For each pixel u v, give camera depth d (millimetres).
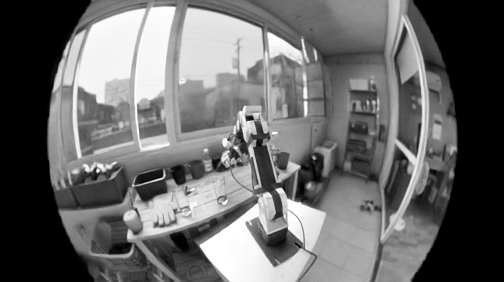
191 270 492
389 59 725
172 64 609
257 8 900
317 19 973
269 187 330
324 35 1297
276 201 302
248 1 813
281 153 871
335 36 1221
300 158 1785
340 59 1803
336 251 663
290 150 1560
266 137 384
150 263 476
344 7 566
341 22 847
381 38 650
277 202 301
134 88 475
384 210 718
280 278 195
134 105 498
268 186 330
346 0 449
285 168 806
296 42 1424
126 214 233
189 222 374
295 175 811
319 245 804
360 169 1614
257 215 461
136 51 410
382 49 864
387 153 1160
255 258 271
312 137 1889
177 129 747
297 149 1680
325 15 843
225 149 962
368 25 607
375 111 1329
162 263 279
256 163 374
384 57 940
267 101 1247
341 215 1076
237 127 574
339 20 827
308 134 1856
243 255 282
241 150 636
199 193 568
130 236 200
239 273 219
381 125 1372
